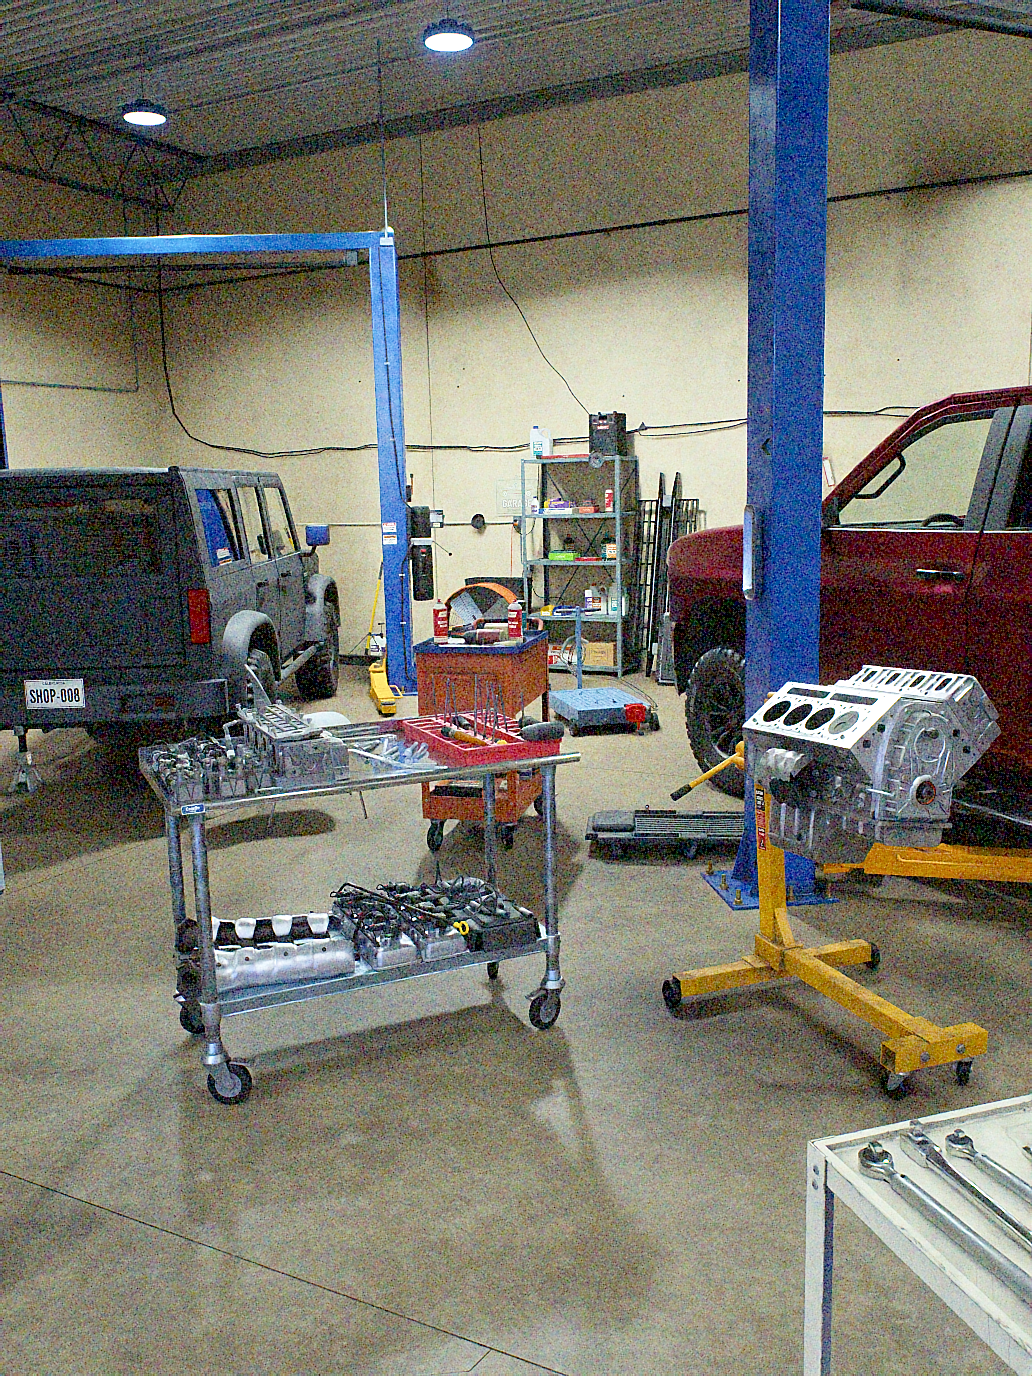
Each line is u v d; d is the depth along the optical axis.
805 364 4.525
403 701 9.687
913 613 5.045
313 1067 3.568
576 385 10.844
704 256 10.106
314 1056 3.637
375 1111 3.305
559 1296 2.531
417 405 11.663
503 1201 2.873
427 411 11.621
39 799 6.841
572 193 10.565
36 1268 2.670
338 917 3.718
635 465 10.676
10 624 6.291
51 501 6.197
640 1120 3.222
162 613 6.301
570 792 6.678
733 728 6.542
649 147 10.175
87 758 7.884
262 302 12.334
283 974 3.424
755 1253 2.655
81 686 6.219
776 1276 2.576
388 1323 2.463
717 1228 2.747
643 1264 2.628
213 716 6.688
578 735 8.191
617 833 5.485
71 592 6.274
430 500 11.769
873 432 9.692
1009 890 4.920
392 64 9.772
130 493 6.194
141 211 12.842
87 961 4.431
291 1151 3.116
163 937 4.651
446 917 3.845
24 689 6.227
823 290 4.486
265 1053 3.665
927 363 9.415
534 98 10.490
